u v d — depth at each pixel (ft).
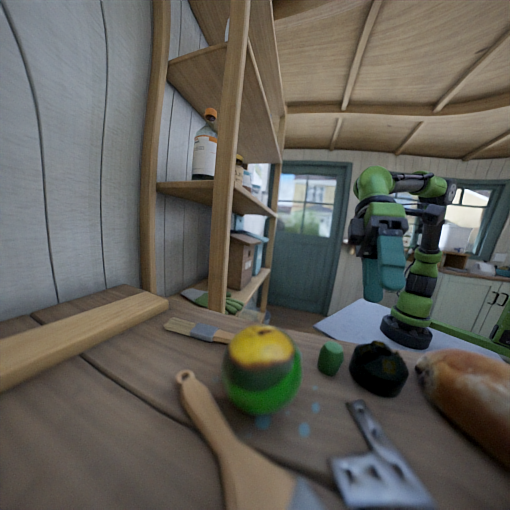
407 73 2.679
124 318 0.700
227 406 0.435
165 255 1.684
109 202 1.055
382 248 0.613
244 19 0.827
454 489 0.284
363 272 0.821
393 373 0.454
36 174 0.657
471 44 2.300
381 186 0.823
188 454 0.303
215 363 0.599
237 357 0.400
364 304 2.557
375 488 0.262
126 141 1.078
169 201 1.627
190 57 1.041
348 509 0.246
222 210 1.067
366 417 0.392
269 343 0.415
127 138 1.079
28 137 0.616
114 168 1.041
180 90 1.386
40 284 0.725
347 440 0.345
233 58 0.888
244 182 1.917
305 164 5.826
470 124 3.306
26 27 0.597
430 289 1.403
